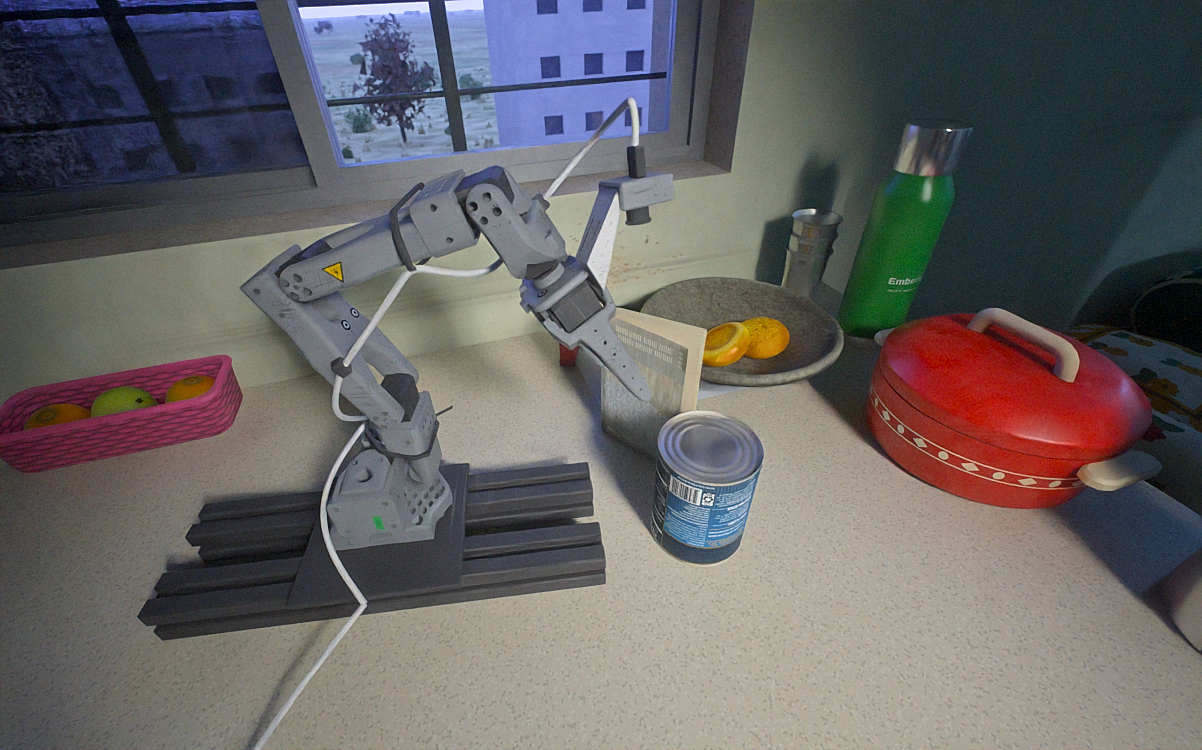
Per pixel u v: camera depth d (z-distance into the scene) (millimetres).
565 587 442
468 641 413
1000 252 1044
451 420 635
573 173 779
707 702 370
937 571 446
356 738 361
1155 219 1133
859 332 713
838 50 705
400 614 433
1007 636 399
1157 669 376
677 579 449
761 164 770
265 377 733
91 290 606
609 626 418
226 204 669
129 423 579
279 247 639
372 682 390
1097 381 459
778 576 448
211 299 651
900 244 629
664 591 441
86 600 455
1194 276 1095
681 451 423
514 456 580
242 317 675
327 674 396
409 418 407
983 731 349
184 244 610
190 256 616
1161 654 384
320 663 363
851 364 696
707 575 451
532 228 315
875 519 492
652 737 354
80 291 603
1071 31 796
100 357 652
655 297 734
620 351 329
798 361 640
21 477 584
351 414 652
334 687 388
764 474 543
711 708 367
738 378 577
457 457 582
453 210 294
